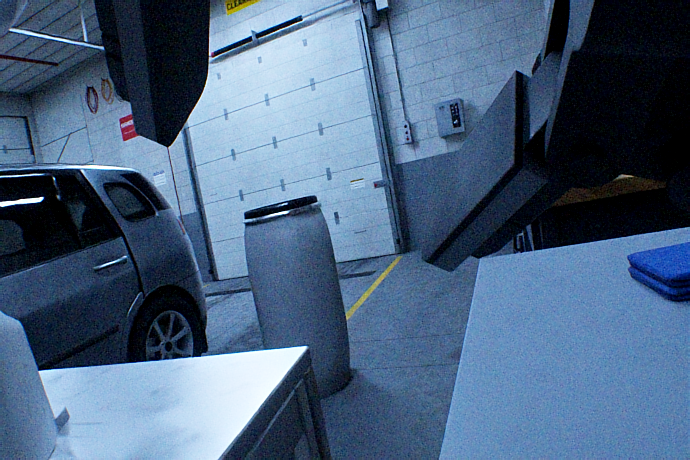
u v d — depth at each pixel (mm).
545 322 299
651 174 66
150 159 6822
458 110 4966
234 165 6187
